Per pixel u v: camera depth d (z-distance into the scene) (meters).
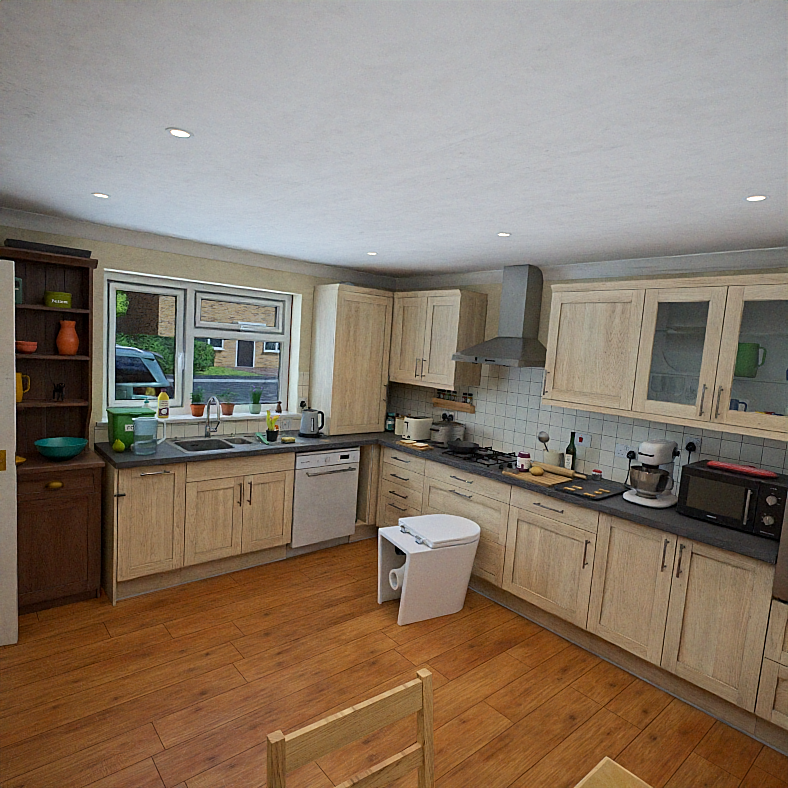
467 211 2.353
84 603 3.141
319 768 2.051
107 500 3.189
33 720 2.196
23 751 2.035
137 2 1.001
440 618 3.249
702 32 0.975
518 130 1.459
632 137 1.454
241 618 3.094
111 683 2.456
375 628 3.085
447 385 4.077
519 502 3.273
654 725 2.423
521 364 3.395
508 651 2.941
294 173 1.978
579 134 1.458
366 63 1.163
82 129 1.677
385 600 3.421
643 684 2.725
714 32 0.972
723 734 2.395
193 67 1.234
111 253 3.396
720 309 2.618
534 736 2.301
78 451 3.089
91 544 3.132
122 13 1.039
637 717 2.469
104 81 1.335
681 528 2.508
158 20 1.055
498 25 0.996
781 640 2.243
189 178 2.137
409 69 1.176
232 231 3.186
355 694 2.495
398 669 2.710
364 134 1.561
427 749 1.231
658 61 1.079
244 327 4.202
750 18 0.927
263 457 3.667
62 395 3.151
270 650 2.798
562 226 2.507
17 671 2.494
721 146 1.473
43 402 3.087
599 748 2.257
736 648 2.381
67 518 3.038
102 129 1.665
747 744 2.342
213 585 3.473
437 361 4.161
